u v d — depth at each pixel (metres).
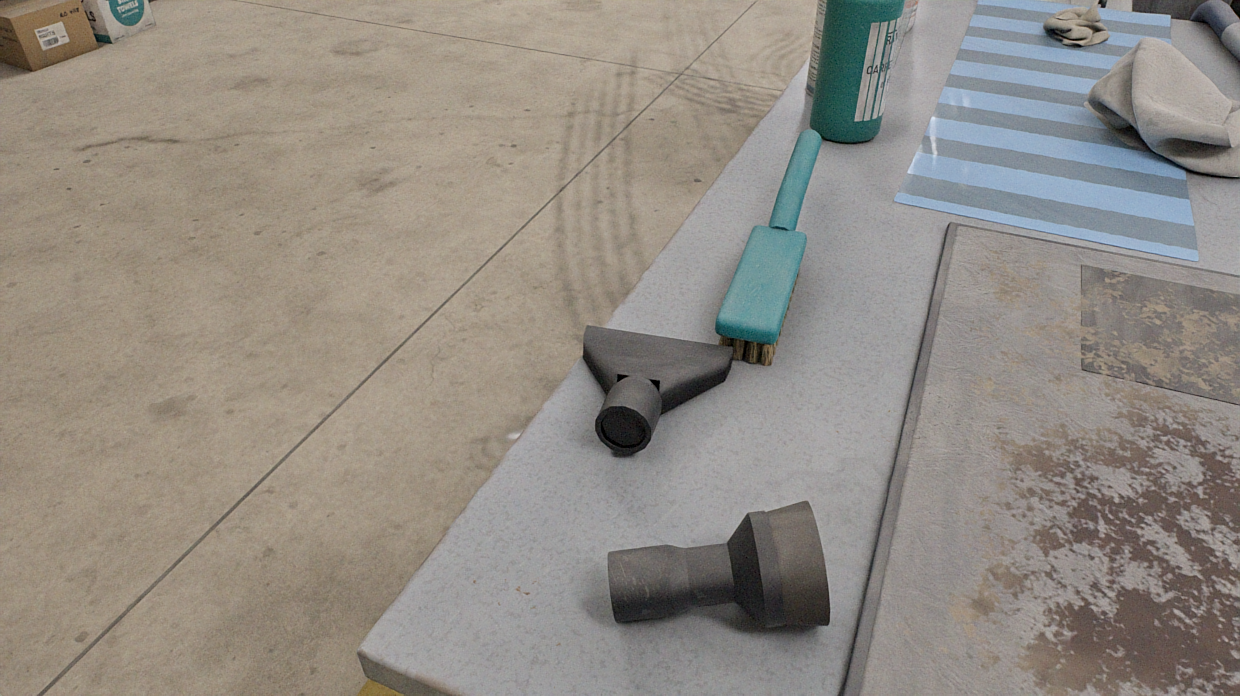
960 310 0.740
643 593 0.491
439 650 0.501
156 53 3.437
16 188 2.584
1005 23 1.321
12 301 2.138
